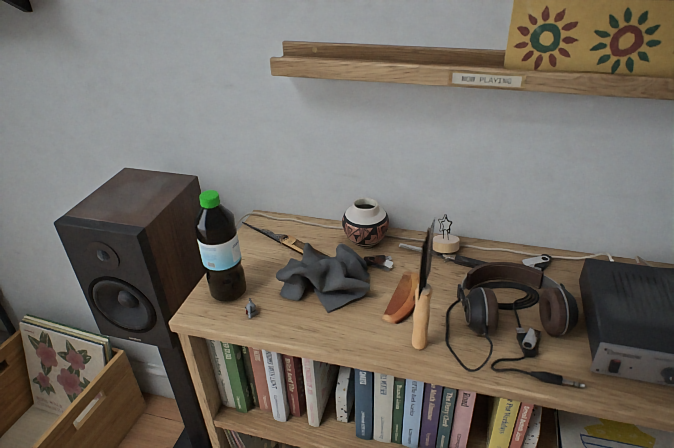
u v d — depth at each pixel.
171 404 1.622
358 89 0.898
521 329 0.780
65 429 1.295
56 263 1.430
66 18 0.978
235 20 0.888
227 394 0.986
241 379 0.948
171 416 1.586
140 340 1.038
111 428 1.466
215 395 0.983
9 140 1.207
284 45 0.877
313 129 0.967
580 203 0.904
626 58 0.711
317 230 1.035
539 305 0.804
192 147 1.070
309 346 0.779
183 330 0.832
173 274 0.990
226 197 1.122
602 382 0.708
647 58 0.704
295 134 0.984
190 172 1.110
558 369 0.728
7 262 1.493
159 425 1.561
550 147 0.863
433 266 0.928
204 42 0.928
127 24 0.950
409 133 0.918
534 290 0.862
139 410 1.578
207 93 0.986
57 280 1.475
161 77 0.994
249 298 0.835
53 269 1.450
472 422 0.964
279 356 0.887
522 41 0.737
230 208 1.137
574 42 0.720
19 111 1.146
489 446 0.878
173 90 1.004
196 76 0.972
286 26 0.869
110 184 1.012
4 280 1.551
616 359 0.691
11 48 1.054
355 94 0.905
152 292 0.939
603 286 0.782
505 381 0.714
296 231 1.034
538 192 0.914
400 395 0.853
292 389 0.941
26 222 1.364
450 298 0.857
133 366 1.601
